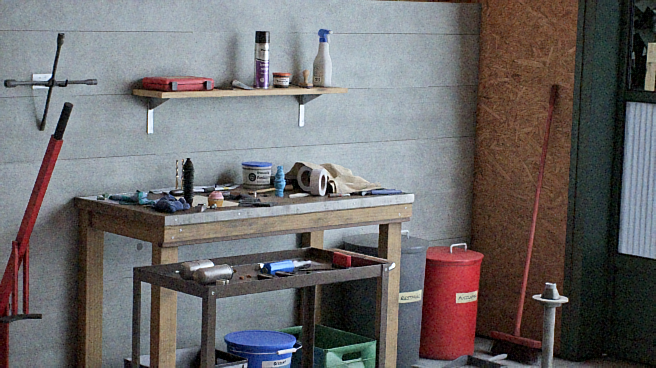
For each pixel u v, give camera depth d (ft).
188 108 21.057
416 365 22.388
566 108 23.608
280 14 21.966
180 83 20.207
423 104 24.141
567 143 23.634
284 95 22.192
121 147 20.387
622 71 23.595
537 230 24.178
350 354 21.969
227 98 21.495
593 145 23.421
